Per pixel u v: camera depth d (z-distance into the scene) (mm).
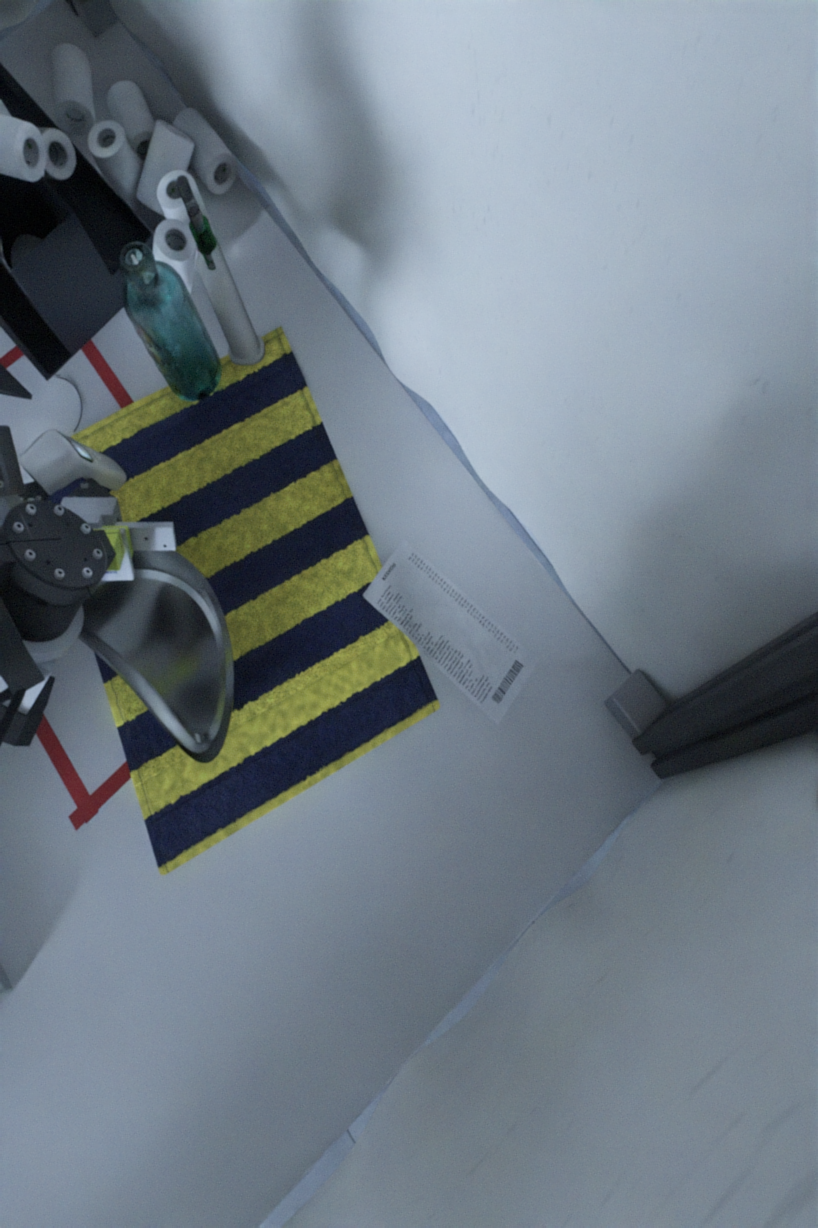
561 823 689
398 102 496
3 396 828
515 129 407
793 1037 215
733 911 337
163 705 720
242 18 649
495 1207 298
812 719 402
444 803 698
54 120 921
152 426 806
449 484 778
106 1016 667
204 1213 627
